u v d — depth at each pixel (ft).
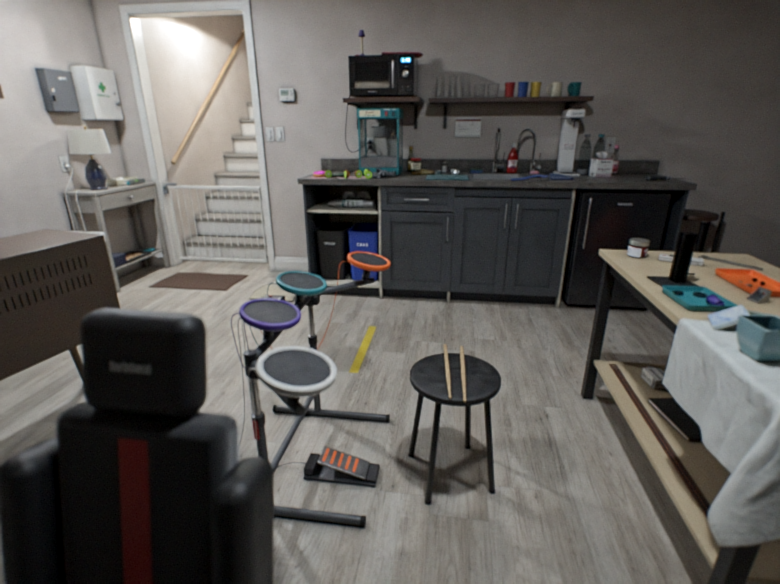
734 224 11.155
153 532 2.769
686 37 9.955
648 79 10.340
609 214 9.646
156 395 2.659
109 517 2.804
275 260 13.303
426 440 6.148
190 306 10.788
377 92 10.148
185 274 13.103
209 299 11.223
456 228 10.238
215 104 15.916
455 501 5.146
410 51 10.857
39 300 5.615
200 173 15.184
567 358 8.306
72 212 11.042
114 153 12.559
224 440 2.684
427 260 10.635
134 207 13.174
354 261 6.134
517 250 10.211
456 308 10.610
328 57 11.172
